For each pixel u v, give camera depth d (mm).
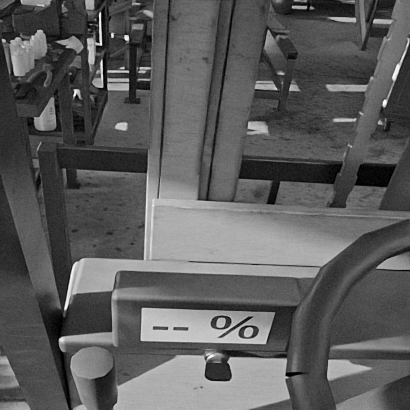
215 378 490
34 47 1860
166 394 639
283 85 3784
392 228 372
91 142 2825
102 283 569
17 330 483
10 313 458
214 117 585
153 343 488
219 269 610
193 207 631
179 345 492
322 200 2865
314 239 676
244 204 647
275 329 481
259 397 653
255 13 508
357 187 3034
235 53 535
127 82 4167
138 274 469
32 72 1770
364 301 587
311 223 656
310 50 5585
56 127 2870
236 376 617
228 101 572
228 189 657
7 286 423
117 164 724
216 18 494
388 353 533
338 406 593
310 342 323
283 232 665
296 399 311
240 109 580
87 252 2274
